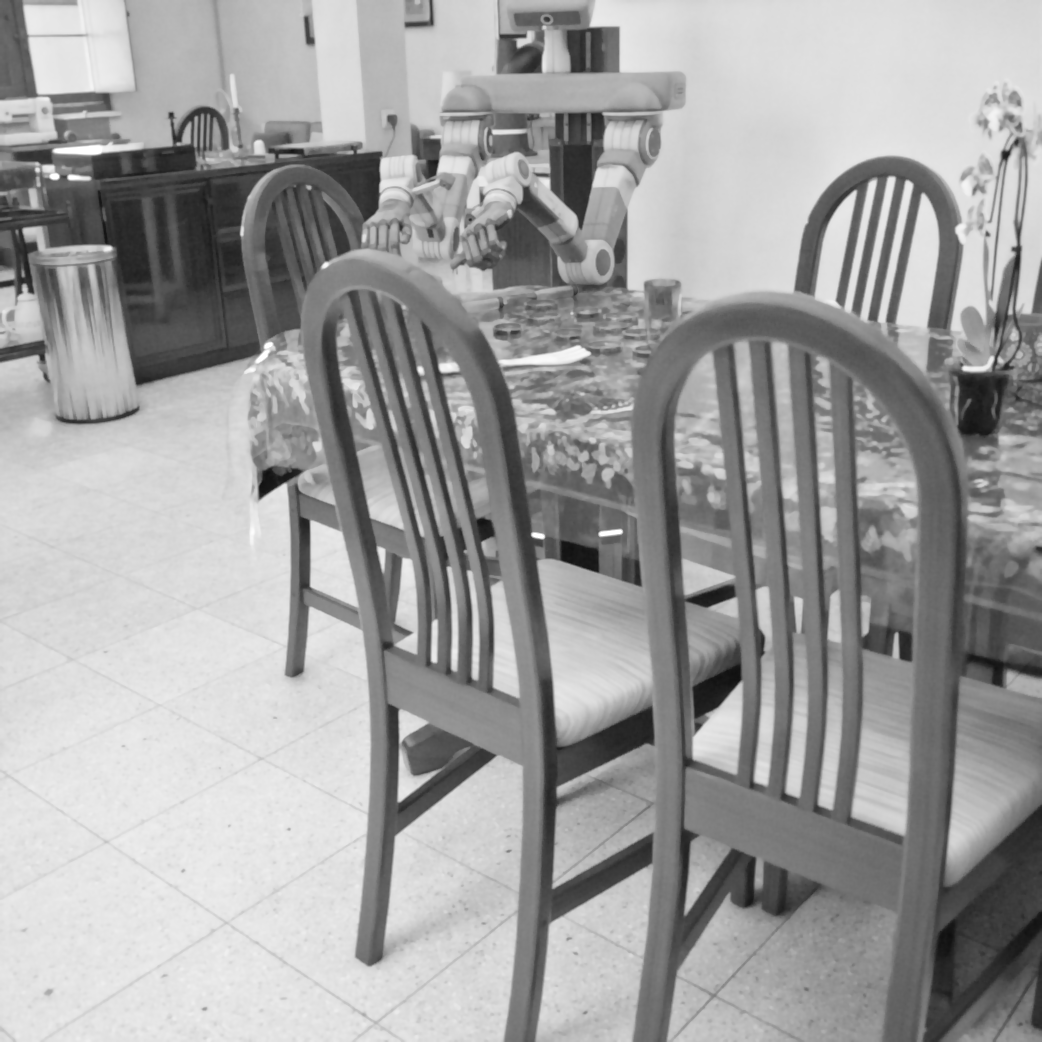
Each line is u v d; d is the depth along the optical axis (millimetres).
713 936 1812
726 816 1335
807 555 1138
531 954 1551
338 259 1320
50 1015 1699
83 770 2287
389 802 1715
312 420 1949
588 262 2485
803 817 1269
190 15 8847
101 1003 1719
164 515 3563
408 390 1370
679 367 1103
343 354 2053
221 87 9174
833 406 1034
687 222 3375
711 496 1468
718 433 1592
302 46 8521
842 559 1115
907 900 1214
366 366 1400
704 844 2022
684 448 1537
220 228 5102
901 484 1390
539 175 3832
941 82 2787
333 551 3265
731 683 1688
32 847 2066
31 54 8079
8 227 4400
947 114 2798
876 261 3022
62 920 1887
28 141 7836
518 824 2089
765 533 1156
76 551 3317
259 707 2491
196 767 2286
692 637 1678
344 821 2112
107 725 2440
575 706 1518
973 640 1729
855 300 2273
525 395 1794
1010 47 2662
